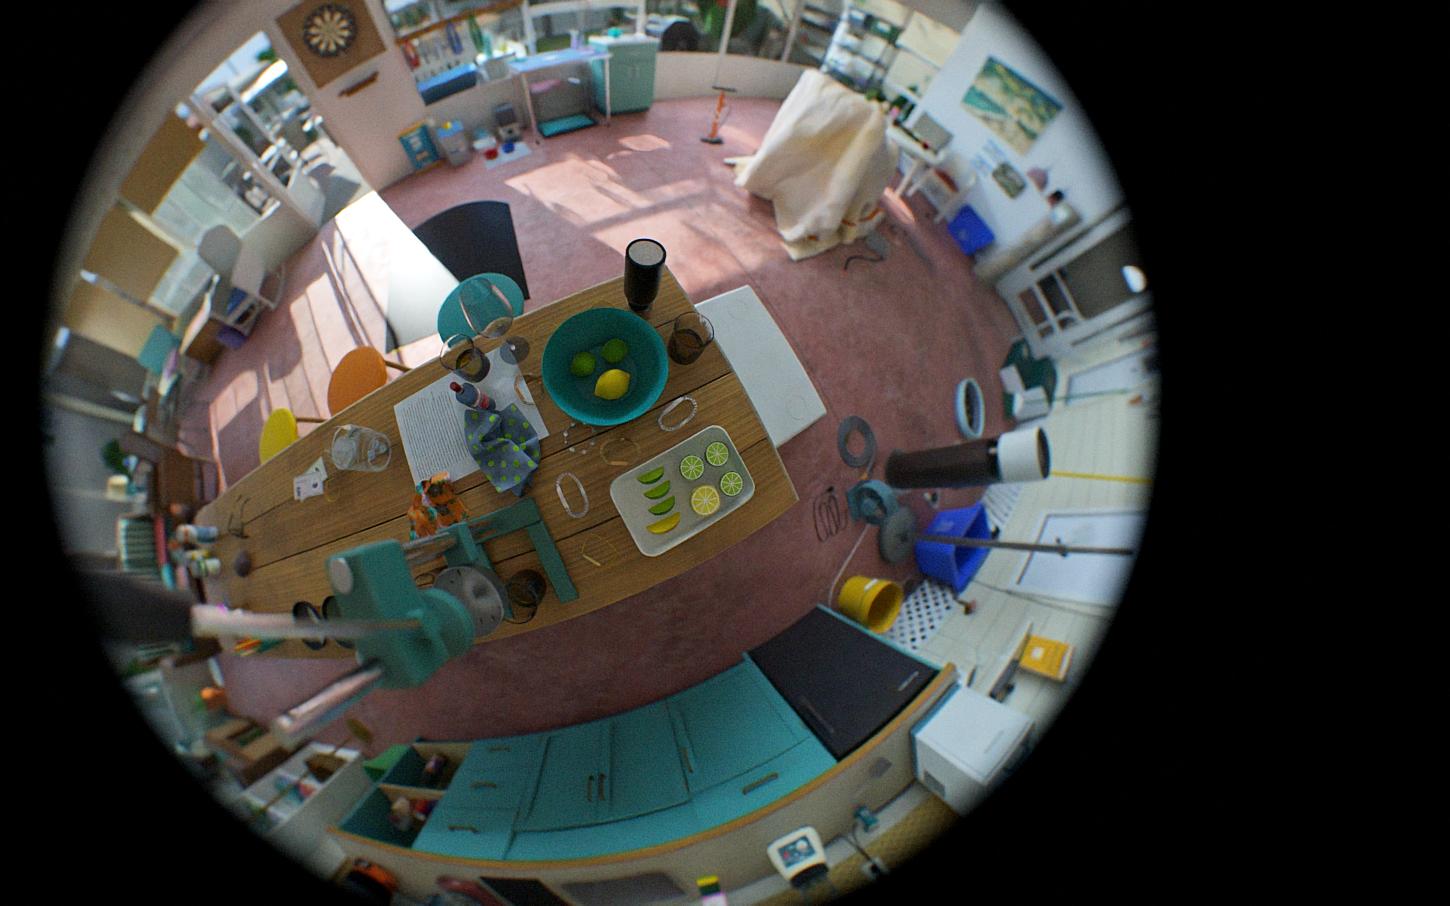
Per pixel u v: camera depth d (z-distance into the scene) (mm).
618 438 582
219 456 1572
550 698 1097
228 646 379
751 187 1807
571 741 862
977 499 1157
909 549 1112
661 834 299
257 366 1818
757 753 499
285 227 1950
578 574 510
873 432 1408
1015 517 733
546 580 509
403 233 2058
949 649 542
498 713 1058
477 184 2168
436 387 632
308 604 466
